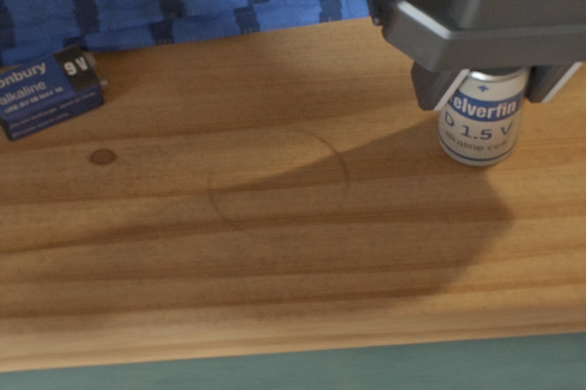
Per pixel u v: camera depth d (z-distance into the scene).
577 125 0.676
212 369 0.670
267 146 0.669
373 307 0.623
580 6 0.554
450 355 0.677
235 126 0.675
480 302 0.625
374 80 0.690
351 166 0.663
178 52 0.699
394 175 0.660
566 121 0.677
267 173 0.661
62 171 0.661
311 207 0.651
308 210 0.650
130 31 0.692
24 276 0.631
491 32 0.556
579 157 0.666
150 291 0.627
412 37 0.563
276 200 0.653
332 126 0.675
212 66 0.695
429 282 0.630
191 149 0.668
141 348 0.625
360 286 0.629
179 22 0.695
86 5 0.695
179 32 0.692
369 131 0.674
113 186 0.657
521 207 0.651
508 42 0.563
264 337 0.625
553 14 0.556
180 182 0.658
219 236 0.642
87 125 0.675
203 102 0.683
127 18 0.690
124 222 0.646
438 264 0.635
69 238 0.642
